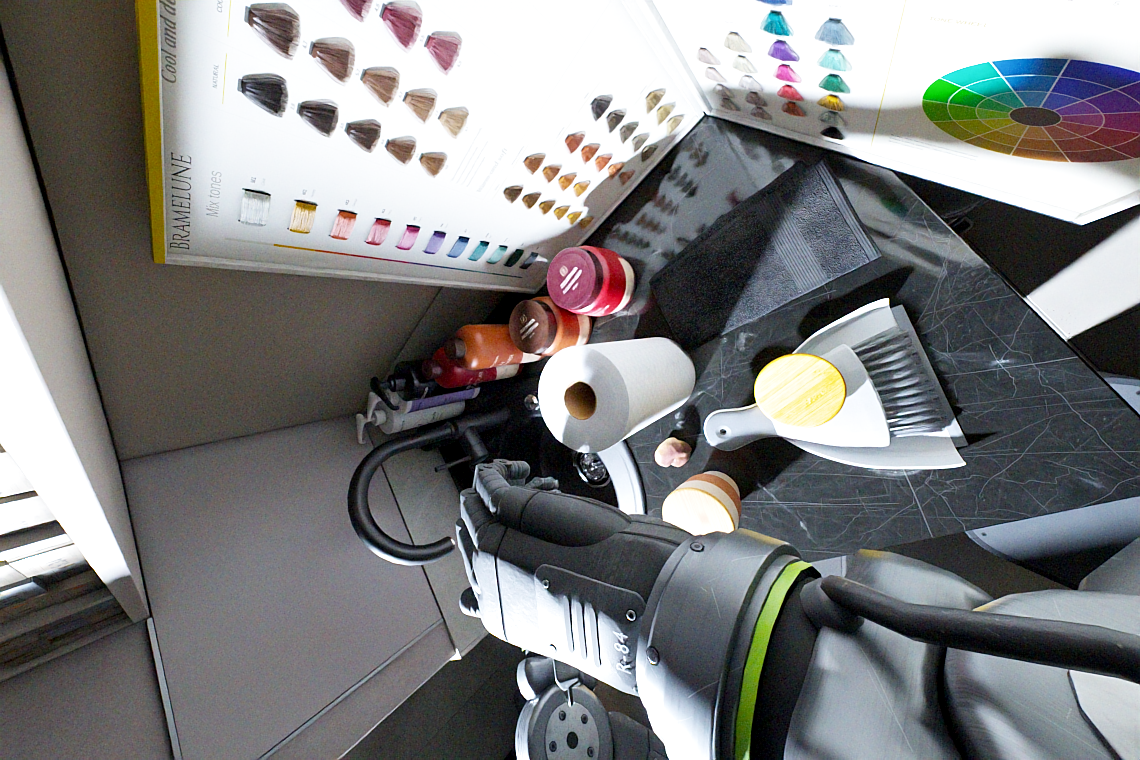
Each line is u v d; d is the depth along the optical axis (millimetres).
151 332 409
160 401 510
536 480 402
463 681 1984
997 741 50
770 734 71
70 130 246
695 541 105
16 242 127
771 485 497
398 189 369
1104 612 61
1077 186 280
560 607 118
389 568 746
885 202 389
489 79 316
